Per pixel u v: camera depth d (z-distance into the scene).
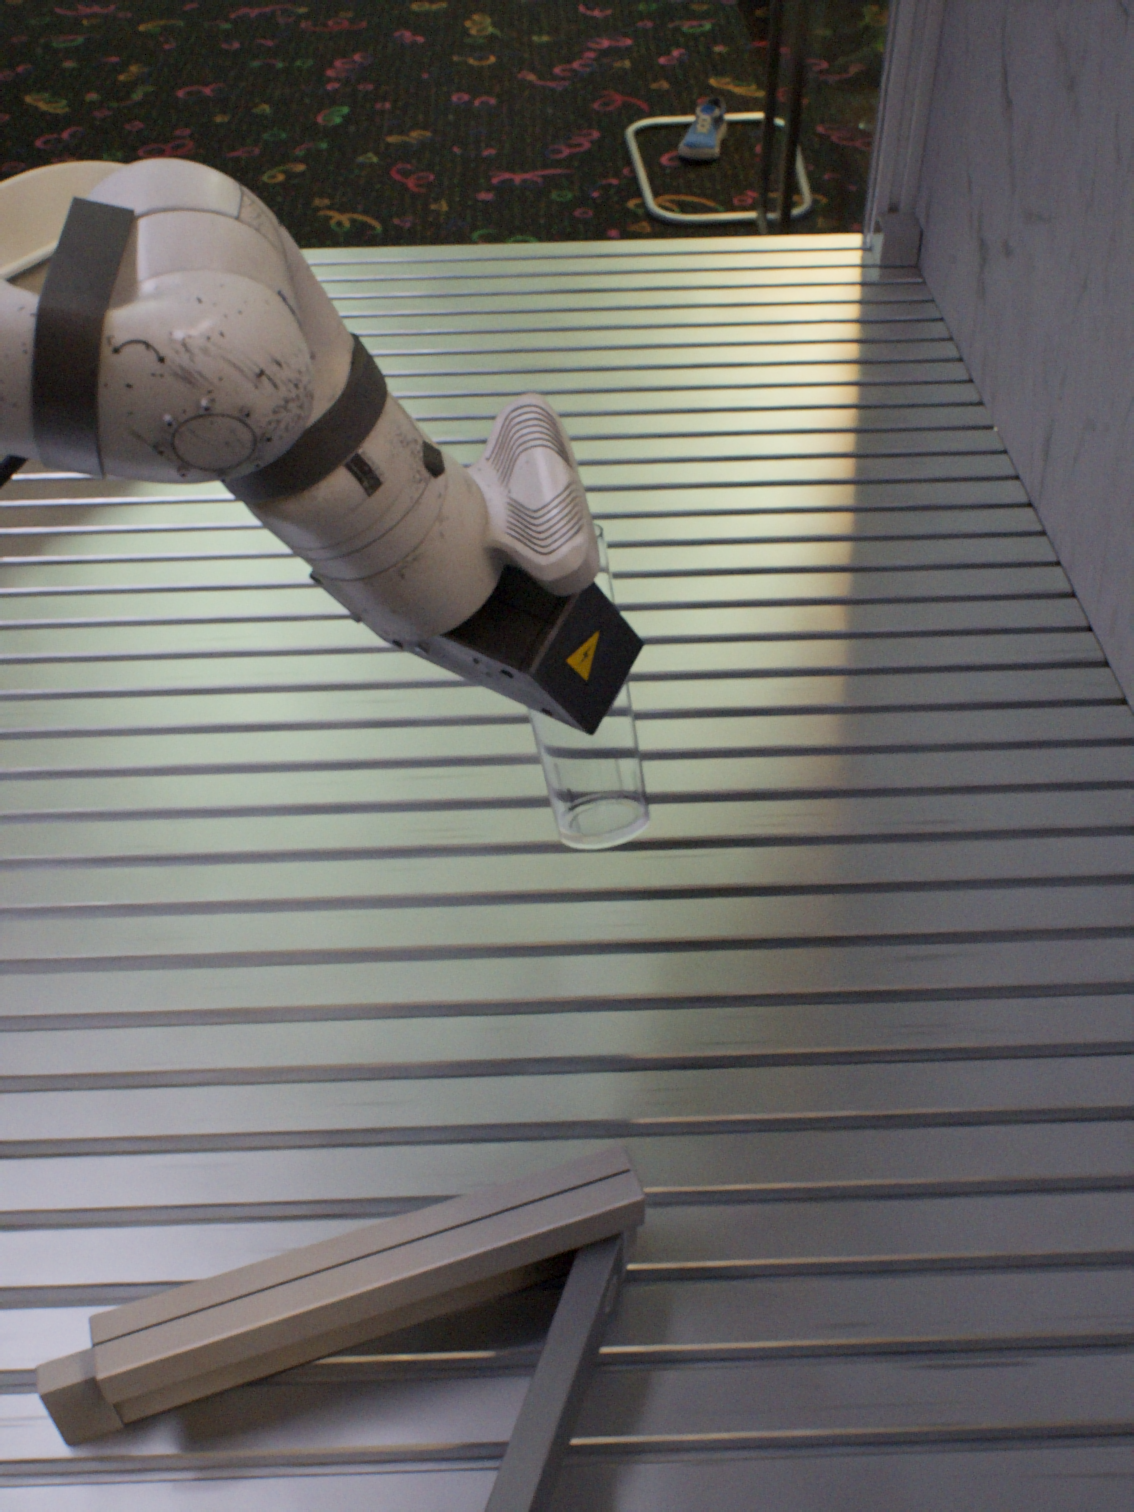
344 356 0.533
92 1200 0.678
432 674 0.955
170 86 4.022
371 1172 0.686
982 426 1.178
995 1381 0.610
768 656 0.963
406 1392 0.610
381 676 0.954
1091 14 0.949
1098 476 0.962
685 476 1.125
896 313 1.320
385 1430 0.599
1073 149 0.988
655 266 1.398
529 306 1.340
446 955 0.791
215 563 1.050
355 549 0.556
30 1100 0.718
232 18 4.461
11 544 1.071
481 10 4.485
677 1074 0.724
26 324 0.430
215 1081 0.736
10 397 0.443
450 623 0.612
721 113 3.617
